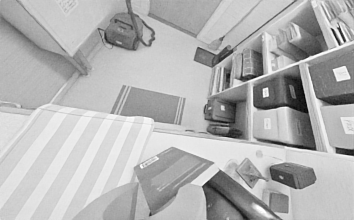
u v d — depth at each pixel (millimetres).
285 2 1188
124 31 1095
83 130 266
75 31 625
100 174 257
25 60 587
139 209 268
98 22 775
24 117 239
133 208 123
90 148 263
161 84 1328
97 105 1021
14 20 455
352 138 433
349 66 500
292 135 606
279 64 830
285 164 443
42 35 521
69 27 579
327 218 374
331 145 471
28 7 395
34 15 421
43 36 527
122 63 1220
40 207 212
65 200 226
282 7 1235
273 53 936
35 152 229
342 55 532
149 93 1236
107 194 104
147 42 1420
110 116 305
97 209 83
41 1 423
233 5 1281
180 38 1661
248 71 1037
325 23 618
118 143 287
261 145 486
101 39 1139
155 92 1266
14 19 450
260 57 1163
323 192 400
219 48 1918
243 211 223
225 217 241
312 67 618
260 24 1445
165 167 227
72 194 232
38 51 629
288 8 1236
